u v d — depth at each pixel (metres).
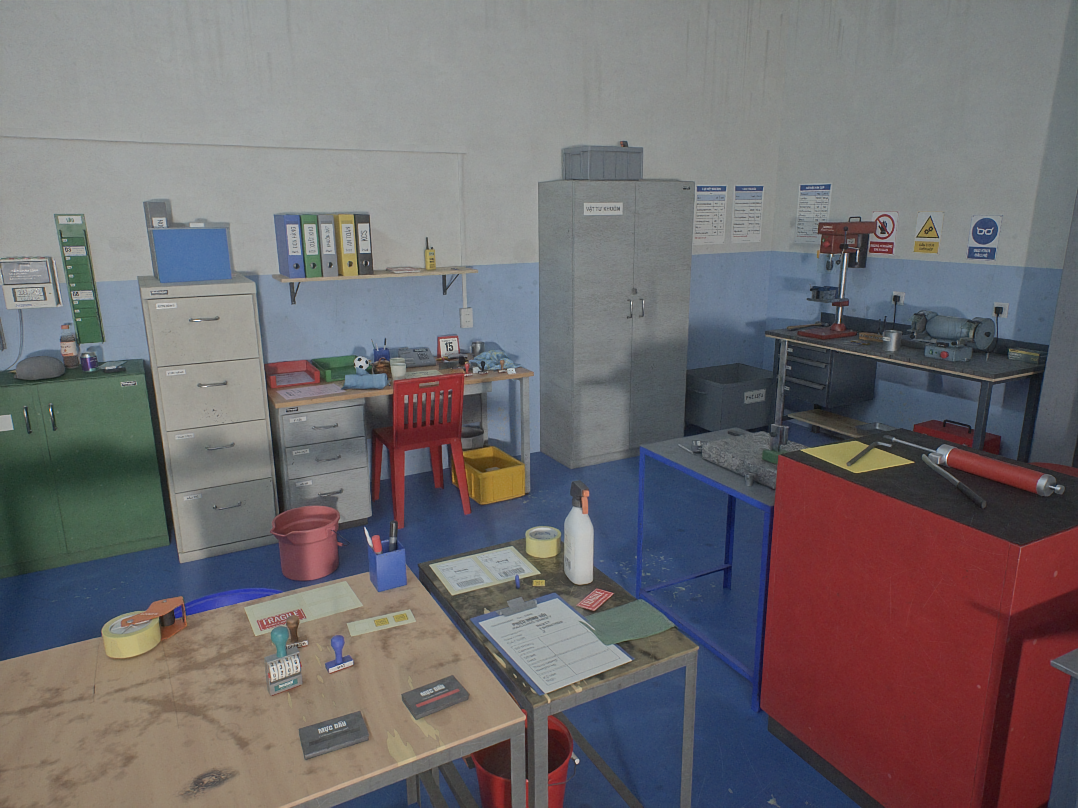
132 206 3.759
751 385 5.322
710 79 5.227
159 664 1.579
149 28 3.636
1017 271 4.273
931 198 4.659
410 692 1.455
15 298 3.509
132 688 1.504
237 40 3.818
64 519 3.564
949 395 4.717
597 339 4.716
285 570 3.472
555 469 4.877
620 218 4.599
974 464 2.035
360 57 4.109
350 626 1.707
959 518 1.782
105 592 3.387
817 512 2.135
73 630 3.092
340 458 3.845
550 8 4.563
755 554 3.693
